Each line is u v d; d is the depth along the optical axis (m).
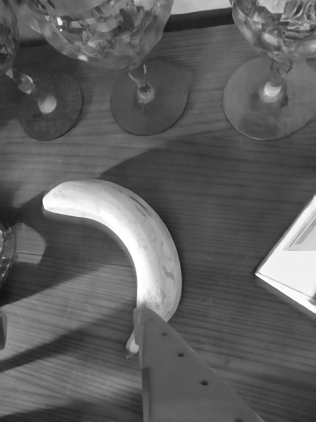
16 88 0.274
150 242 0.185
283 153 0.200
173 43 0.236
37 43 0.310
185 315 0.201
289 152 0.199
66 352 0.220
